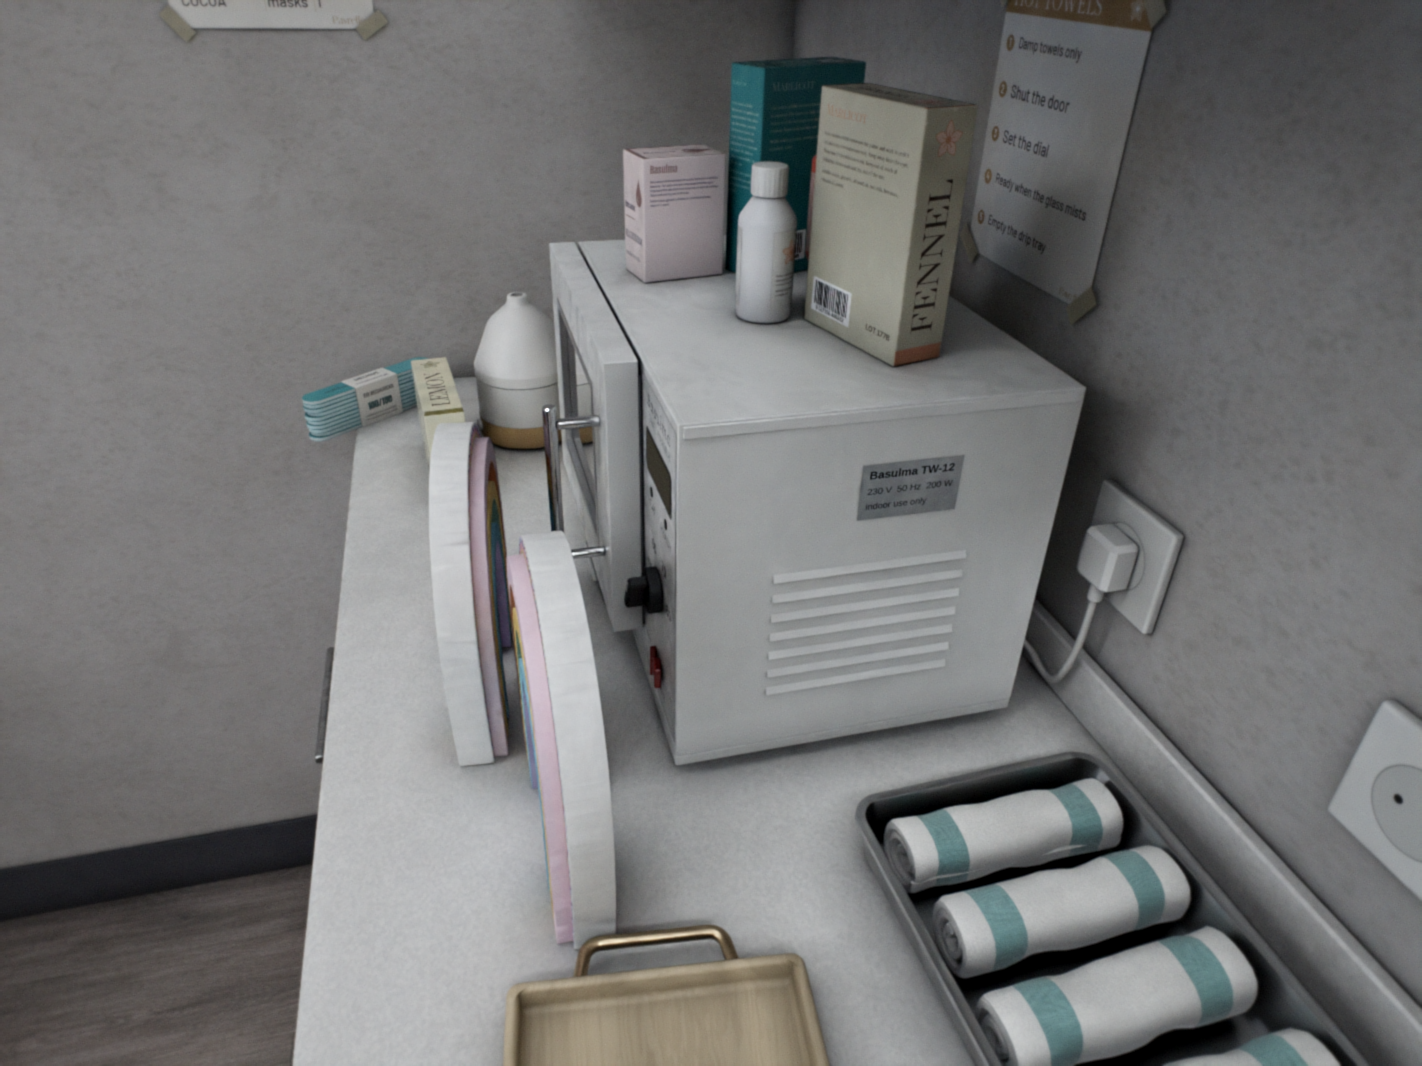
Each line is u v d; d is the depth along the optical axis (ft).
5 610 4.406
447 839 2.150
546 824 1.717
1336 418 1.723
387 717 2.478
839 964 1.911
